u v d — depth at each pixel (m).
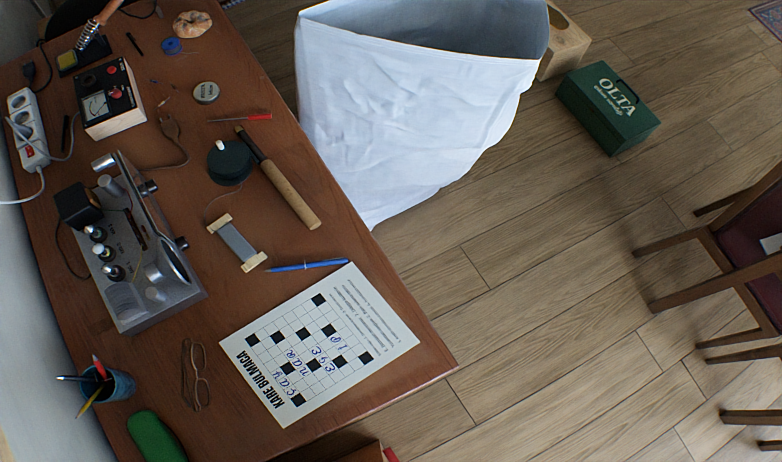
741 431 1.450
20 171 0.936
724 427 1.458
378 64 0.881
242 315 0.842
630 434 1.458
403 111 1.013
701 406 1.488
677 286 1.646
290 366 0.810
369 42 0.836
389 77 0.912
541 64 1.874
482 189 1.764
